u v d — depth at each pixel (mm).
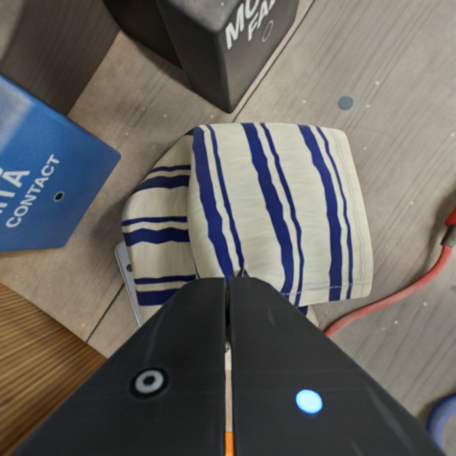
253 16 107
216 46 99
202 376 58
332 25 157
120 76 164
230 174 131
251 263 114
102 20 152
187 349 66
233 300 87
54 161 118
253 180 132
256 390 55
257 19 111
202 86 143
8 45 128
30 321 153
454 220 143
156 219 136
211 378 58
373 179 156
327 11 157
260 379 57
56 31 137
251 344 68
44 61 138
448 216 150
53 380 130
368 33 156
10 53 129
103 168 153
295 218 124
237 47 111
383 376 155
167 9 97
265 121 159
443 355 154
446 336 154
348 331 157
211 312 81
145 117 163
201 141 130
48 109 103
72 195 143
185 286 96
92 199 161
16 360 130
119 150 164
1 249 122
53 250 167
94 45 154
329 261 128
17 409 115
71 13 139
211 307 83
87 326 166
